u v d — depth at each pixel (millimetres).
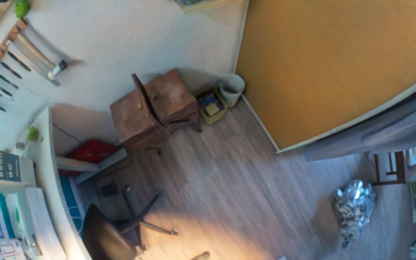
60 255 221
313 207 1017
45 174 346
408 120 137
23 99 332
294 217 1005
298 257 873
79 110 646
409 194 810
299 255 879
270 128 1086
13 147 402
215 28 705
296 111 723
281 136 986
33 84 338
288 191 1079
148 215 1042
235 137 1228
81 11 293
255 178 1125
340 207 858
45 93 416
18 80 263
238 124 1261
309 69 513
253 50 797
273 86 810
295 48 522
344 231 770
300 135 777
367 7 170
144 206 1065
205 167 1161
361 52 269
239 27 773
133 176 1140
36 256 159
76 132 759
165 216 1043
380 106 270
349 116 417
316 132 639
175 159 1183
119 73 636
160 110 682
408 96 165
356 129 356
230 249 949
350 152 414
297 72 586
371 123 288
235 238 979
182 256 932
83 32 361
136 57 618
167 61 754
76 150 864
